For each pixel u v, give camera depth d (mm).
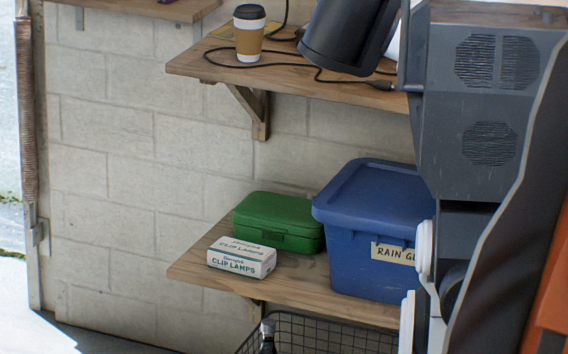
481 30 2095
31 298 3845
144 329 3695
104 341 3719
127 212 3583
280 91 2907
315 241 3230
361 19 2257
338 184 3102
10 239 4228
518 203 1550
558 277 1478
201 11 3177
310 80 2914
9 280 3998
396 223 2938
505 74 2306
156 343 3696
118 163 3541
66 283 3739
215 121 3393
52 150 3604
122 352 3673
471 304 1562
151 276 3626
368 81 2879
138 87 3440
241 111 3357
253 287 3110
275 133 3343
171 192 3512
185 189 3493
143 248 3604
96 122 3522
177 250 3567
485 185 2224
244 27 2959
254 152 3383
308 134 3311
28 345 3690
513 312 1600
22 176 3644
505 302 1595
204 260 3216
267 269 3154
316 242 3232
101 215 3617
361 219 2958
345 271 3059
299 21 3217
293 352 3544
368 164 3210
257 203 3309
